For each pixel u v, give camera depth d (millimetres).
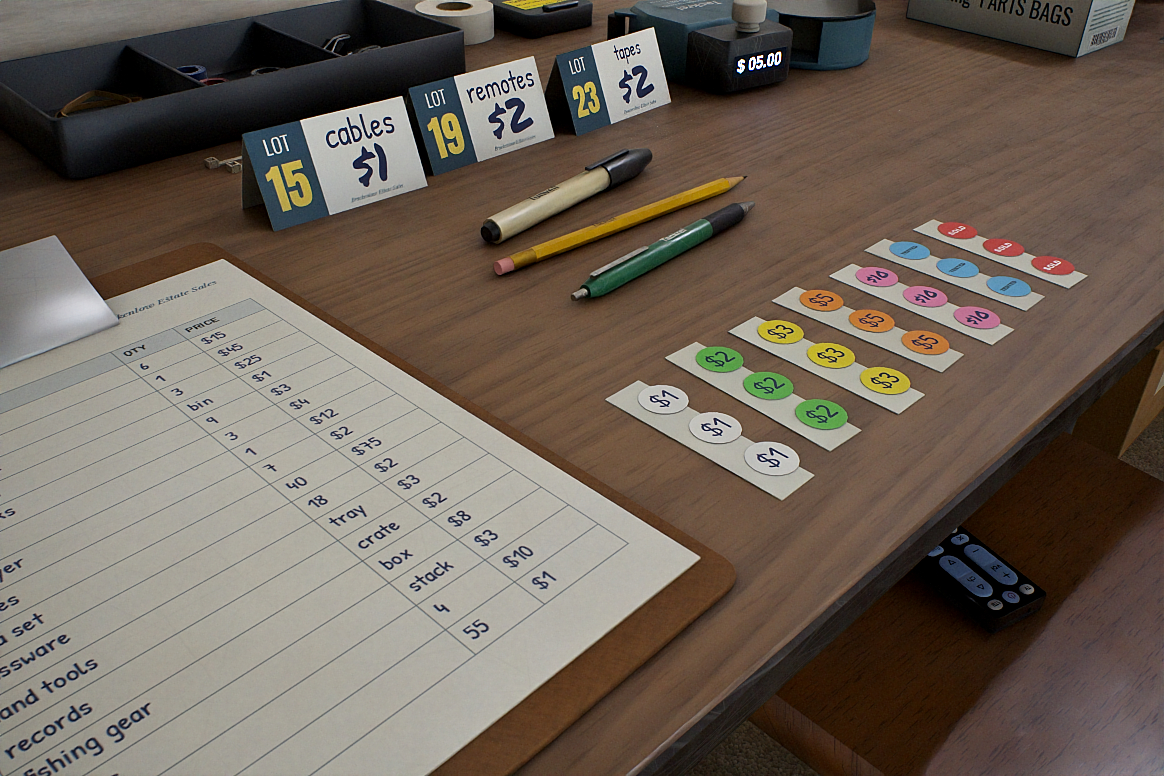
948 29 821
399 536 311
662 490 337
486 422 362
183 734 251
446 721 255
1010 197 541
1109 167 578
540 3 806
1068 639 660
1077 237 501
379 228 502
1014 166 578
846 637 660
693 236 482
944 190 548
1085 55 764
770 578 304
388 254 479
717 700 267
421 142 583
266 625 281
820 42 713
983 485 350
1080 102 673
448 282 456
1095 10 743
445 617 284
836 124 633
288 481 333
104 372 385
